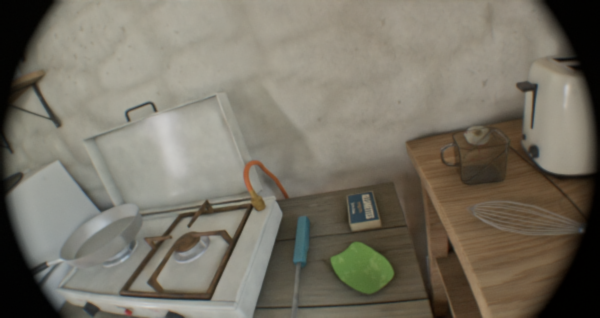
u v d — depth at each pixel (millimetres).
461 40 517
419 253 871
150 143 696
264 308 439
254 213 587
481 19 486
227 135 641
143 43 610
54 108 749
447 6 484
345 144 691
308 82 617
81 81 685
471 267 297
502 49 510
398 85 591
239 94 657
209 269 475
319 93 624
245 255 470
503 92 559
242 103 671
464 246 327
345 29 542
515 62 518
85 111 750
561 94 305
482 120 602
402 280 410
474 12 481
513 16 470
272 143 723
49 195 663
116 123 748
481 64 535
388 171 718
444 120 621
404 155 691
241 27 569
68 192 723
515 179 402
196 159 683
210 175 691
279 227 635
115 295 471
